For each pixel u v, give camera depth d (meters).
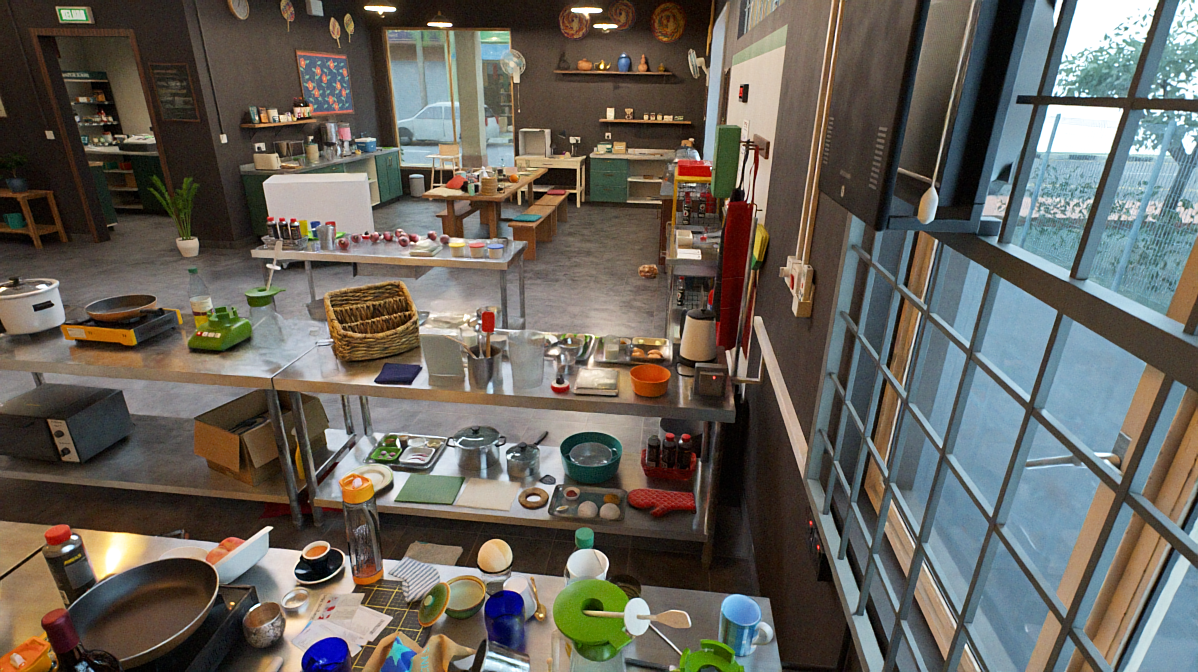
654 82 9.874
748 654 1.261
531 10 9.681
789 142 2.297
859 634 1.100
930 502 0.865
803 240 1.943
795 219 2.102
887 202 0.740
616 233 8.424
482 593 1.374
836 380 1.383
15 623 1.306
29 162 7.143
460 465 2.872
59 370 2.510
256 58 7.410
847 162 0.889
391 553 2.627
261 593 1.395
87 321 2.699
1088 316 0.545
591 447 2.952
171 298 5.612
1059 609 0.584
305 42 8.357
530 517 2.561
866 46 0.831
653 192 10.517
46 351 2.596
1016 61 0.672
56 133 6.968
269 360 2.553
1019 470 0.670
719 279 3.497
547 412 3.783
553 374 2.479
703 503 2.668
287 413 2.793
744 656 1.260
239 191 7.255
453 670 1.221
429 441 3.047
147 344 2.683
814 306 1.761
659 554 2.651
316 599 1.382
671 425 3.243
